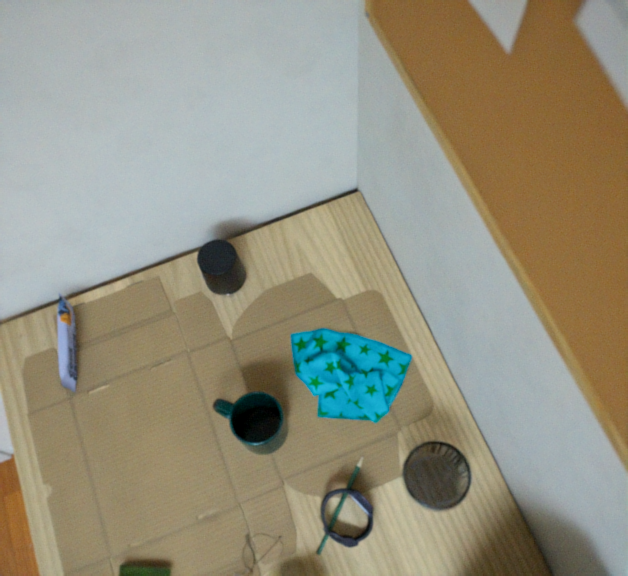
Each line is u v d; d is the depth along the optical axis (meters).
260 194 1.203
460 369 1.080
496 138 0.623
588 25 0.428
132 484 1.089
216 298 1.211
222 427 1.117
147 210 1.116
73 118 0.878
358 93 1.051
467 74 0.631
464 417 1.106
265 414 1.115
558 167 0.536
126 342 1.184
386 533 1.043
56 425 1.134
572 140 0.502
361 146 1.156
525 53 0.520
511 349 0.823
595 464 0.710
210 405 1.133
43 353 1.185
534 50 0.506
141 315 1.203
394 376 1.128
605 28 0.415
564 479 0.815
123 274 1.265
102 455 1.110
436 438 1.095
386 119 0.962
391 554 1.031
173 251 1.260
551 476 0.855
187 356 1.169
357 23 0.922
